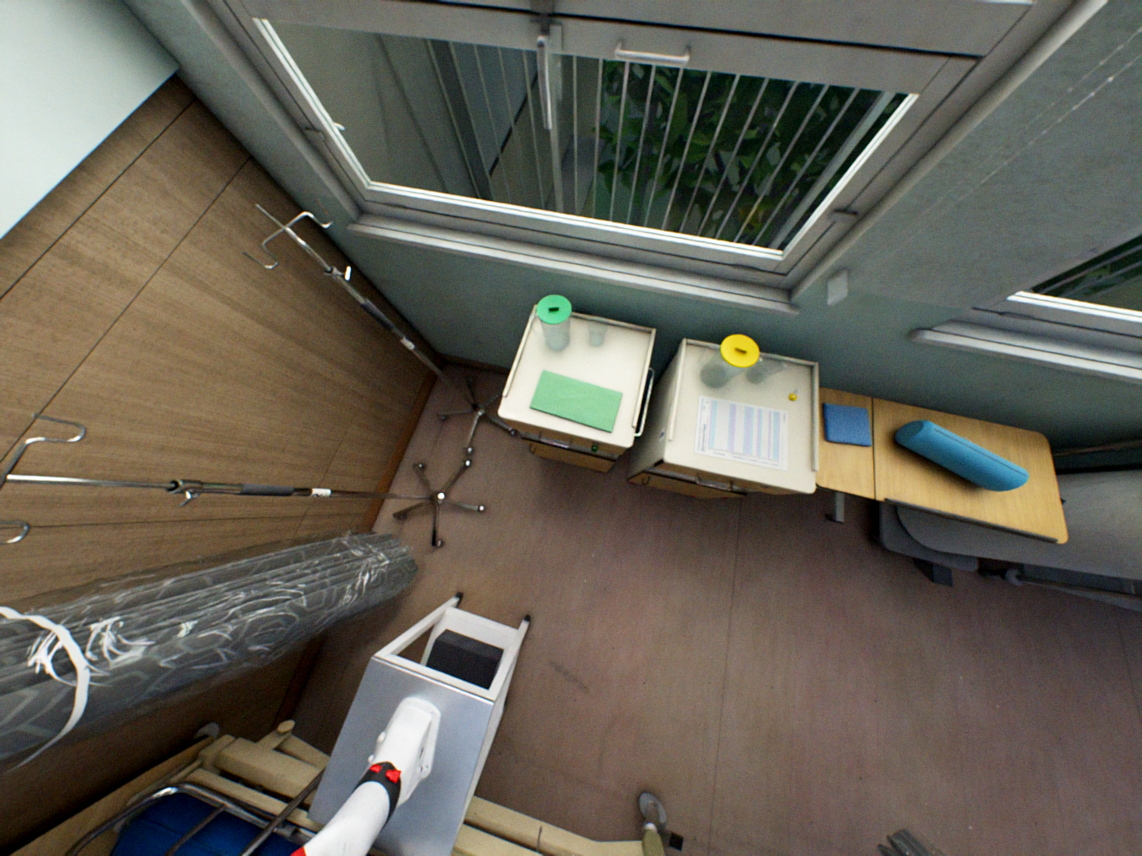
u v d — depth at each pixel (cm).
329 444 124.3
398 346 149.8
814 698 136.1
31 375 56.8
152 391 72.4
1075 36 34.9
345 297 115.6
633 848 104.0
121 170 61.0
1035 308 70.4
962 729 131.5
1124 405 85.6
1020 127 42.3
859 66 43.7
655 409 120.1
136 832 73.2
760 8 41.0
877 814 124.1
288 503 113.0
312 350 108.0
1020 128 42.4
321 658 145.6
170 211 68.5
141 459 73.3
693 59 47.1
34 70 48.9
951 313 72.1
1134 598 106.0
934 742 130.4
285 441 106.4
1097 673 136.1
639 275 85.4
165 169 66.3
